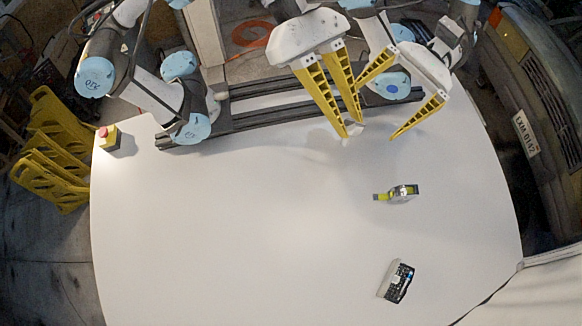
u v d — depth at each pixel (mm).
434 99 329
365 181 660
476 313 462
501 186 655
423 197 643
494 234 591
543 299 255
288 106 698
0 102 823
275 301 538
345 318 521
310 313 527
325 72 754
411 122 341
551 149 847
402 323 507
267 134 708
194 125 460
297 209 628
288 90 763
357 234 605
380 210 629
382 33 437
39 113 905
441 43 320
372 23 420
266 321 517
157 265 556
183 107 429
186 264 564
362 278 561
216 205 627
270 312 526
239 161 675
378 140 708
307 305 535
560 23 856
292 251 588
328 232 607
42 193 980
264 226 610
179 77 486
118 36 300
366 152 693
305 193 645
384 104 745
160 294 526
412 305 526
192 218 611
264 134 708
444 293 532
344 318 521
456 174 671
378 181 660
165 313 505
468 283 537
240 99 746
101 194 623
